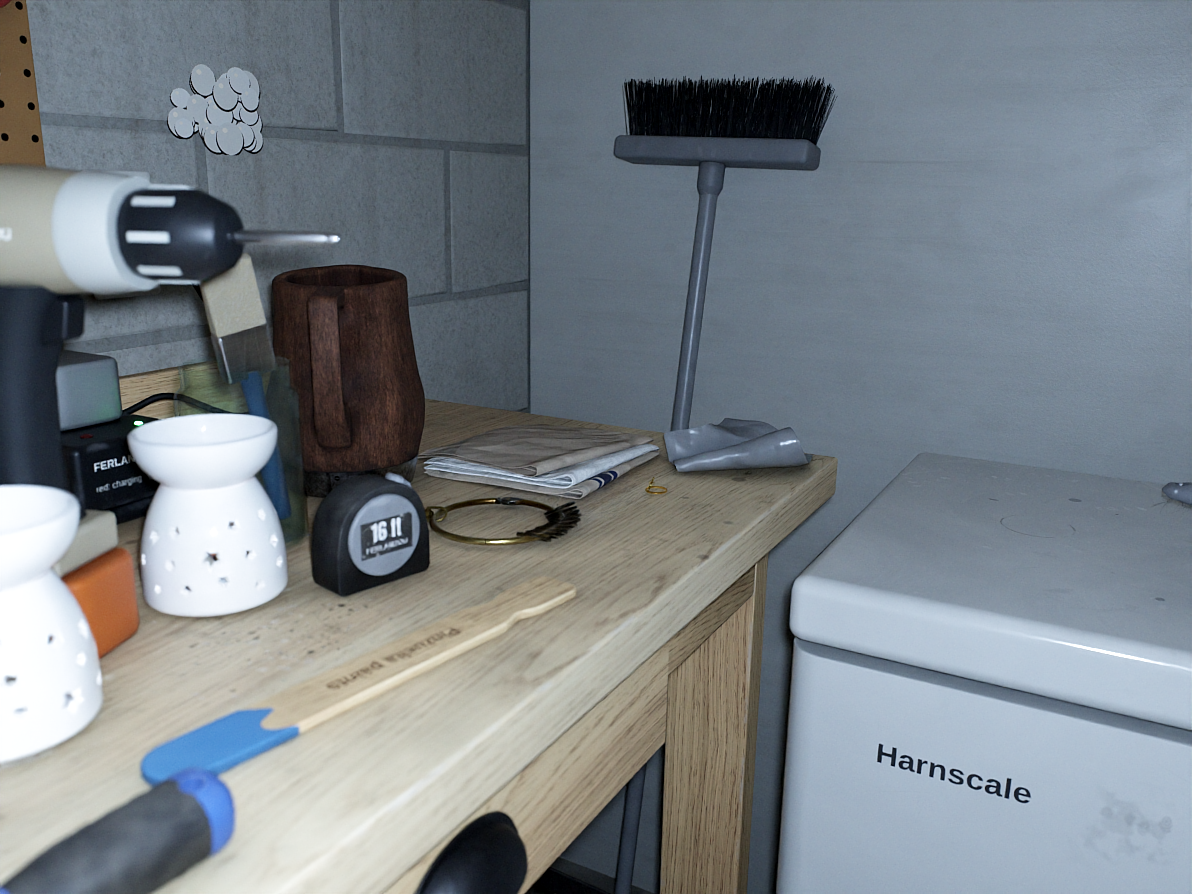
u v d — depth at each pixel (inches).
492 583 25.71
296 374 31.31
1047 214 46.51
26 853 15.18
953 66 47.09
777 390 54.80
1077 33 44.39
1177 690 26.92
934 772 30.96
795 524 34.53
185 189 18.70
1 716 17.12
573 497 32.55
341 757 17.85
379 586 25.40
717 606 34.58
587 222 58.25
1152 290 45.11
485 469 34.67
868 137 49.64
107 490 28.92
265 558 23.80
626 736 27.54
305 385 31.21
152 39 36.78
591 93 56.38
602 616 23.85
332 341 29.38
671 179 55.16
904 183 49.28
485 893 20.15
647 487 33.25
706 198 51.54
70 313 19.69
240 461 22.84
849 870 33.15
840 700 31.99
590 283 59.02
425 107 50.48
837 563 32.93
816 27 49.72
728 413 56.51
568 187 58.36
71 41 34.14
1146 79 43.51
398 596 24.81
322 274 33.90
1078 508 39.08
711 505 32.29
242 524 23.34
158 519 23.11
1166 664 26.97
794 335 53.66
